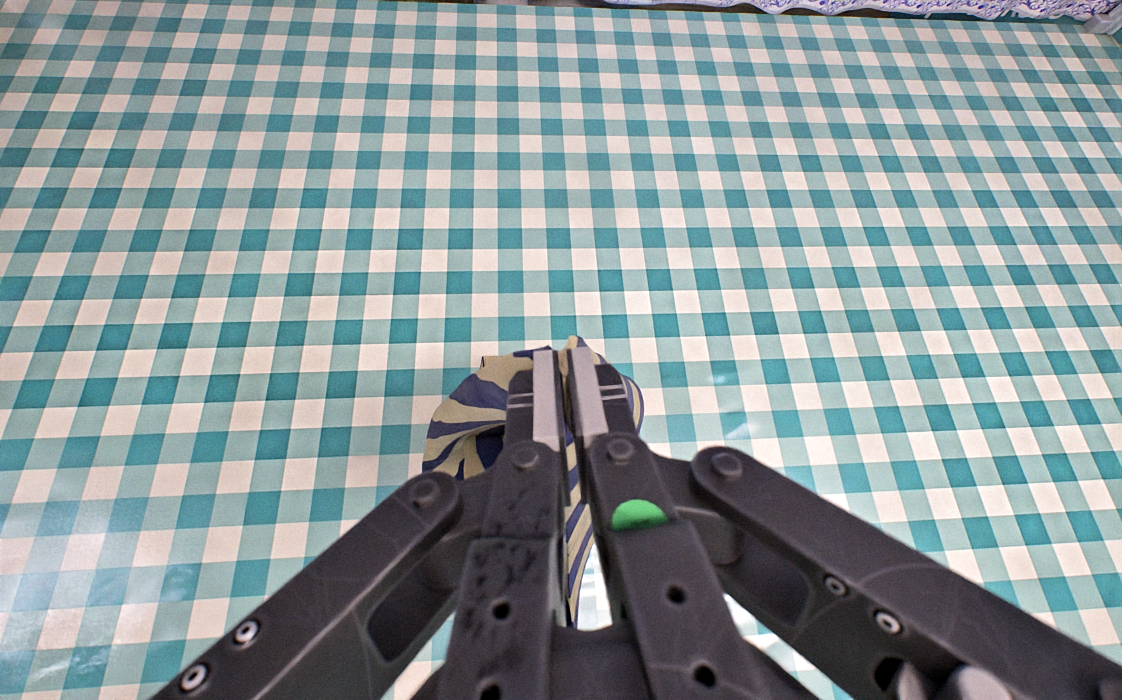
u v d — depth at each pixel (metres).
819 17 0.628
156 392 0.391
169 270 0.431
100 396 0.386
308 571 0.069
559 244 0.470
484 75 0.547
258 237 0.450
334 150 0.493
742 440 0.409
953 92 0.591
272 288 0.432
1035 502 0.407
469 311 0.437
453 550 0.080
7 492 0.356
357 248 0.453
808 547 0.066
